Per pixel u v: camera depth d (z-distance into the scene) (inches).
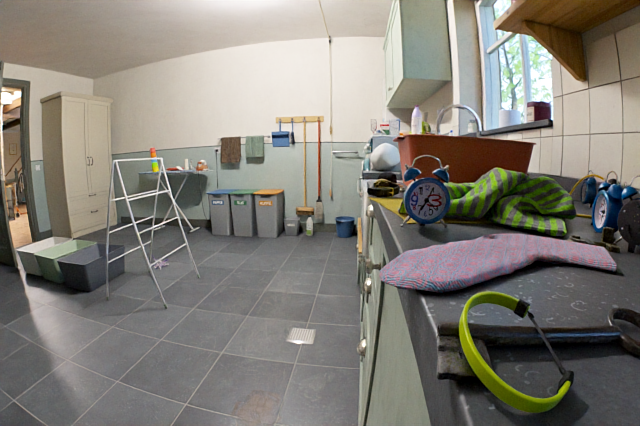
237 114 150.57
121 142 166.58
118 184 173.26
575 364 3.53
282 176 153.60
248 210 142.91
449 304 6.32
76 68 133.67
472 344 3.92
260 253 121.00
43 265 80.93
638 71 13.52
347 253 120.35
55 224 138.43
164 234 150.24
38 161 128.30
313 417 39.91
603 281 6.32
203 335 61.99
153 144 162.76
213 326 66.02
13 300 64.92
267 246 130.64
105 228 162.87
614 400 2.44
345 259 113.35
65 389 38.22
